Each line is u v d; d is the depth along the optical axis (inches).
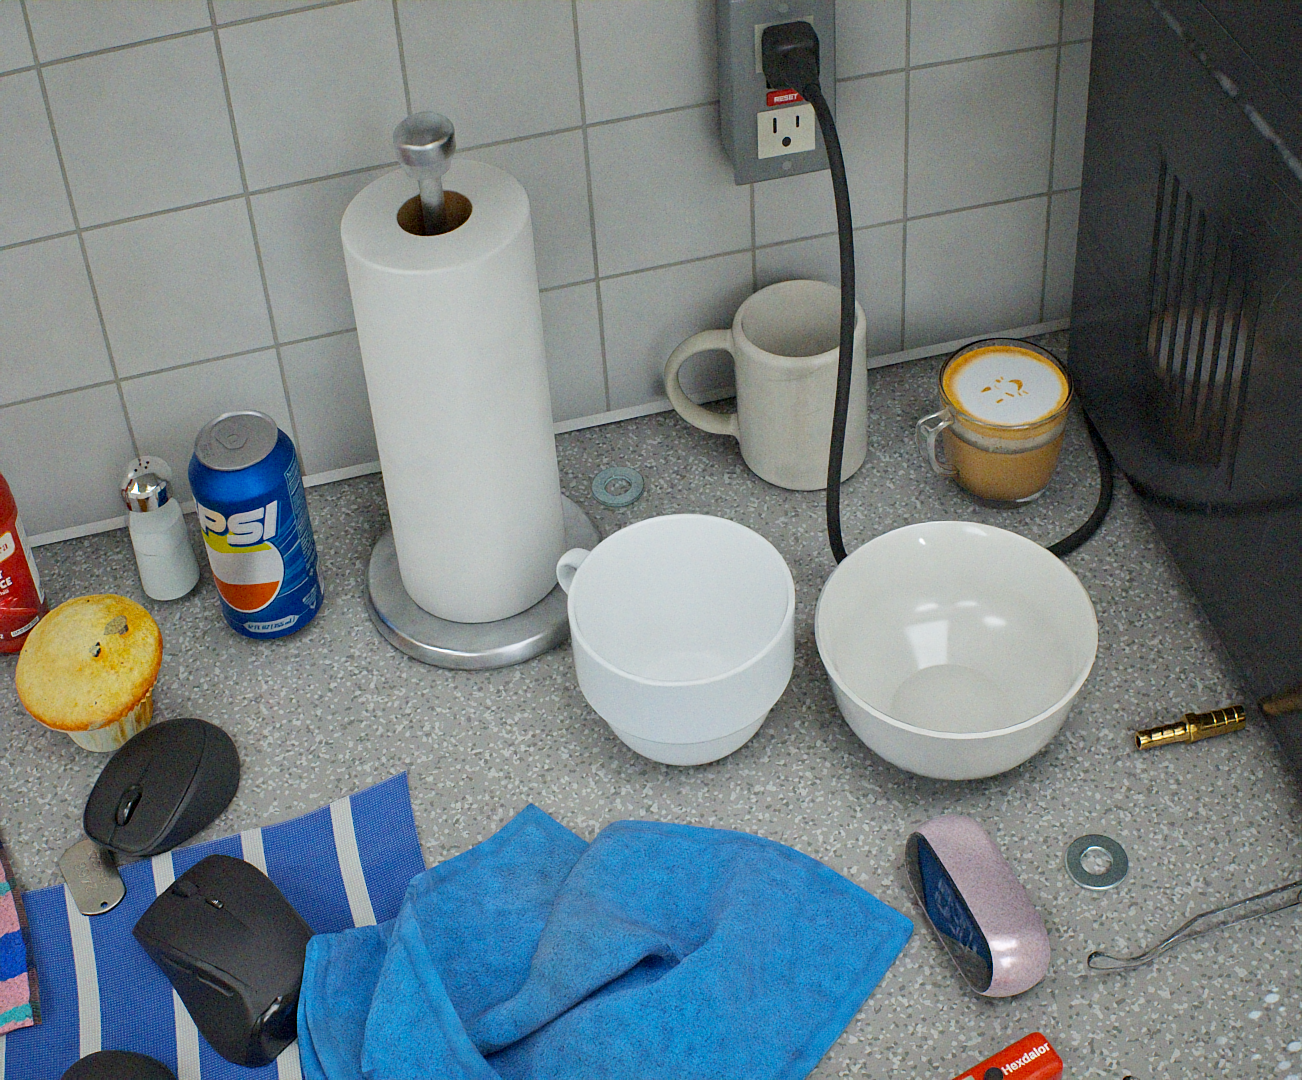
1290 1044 34.72
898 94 45.04
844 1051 35.52
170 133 41.35
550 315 46.62
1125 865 37.94
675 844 38.84
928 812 39.41
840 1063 35.34
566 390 48.09
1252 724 40.40
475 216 38.84
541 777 40.79
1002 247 48.46
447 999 34.77
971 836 36.95
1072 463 46.69
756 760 40.74
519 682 42.78
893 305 48.80
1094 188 43.80
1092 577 43.88
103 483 46.50
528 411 40.79
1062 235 48.66
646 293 46.87
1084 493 45.90
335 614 44.68
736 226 46.29
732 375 48.99
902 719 40.89
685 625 42.55
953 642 42.00
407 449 40.69
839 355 40.80
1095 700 41.23
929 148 46.16
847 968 36.65
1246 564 39.27
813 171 43.73
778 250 46.99
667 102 43.80
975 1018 35.80
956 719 40.78
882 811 39.52
